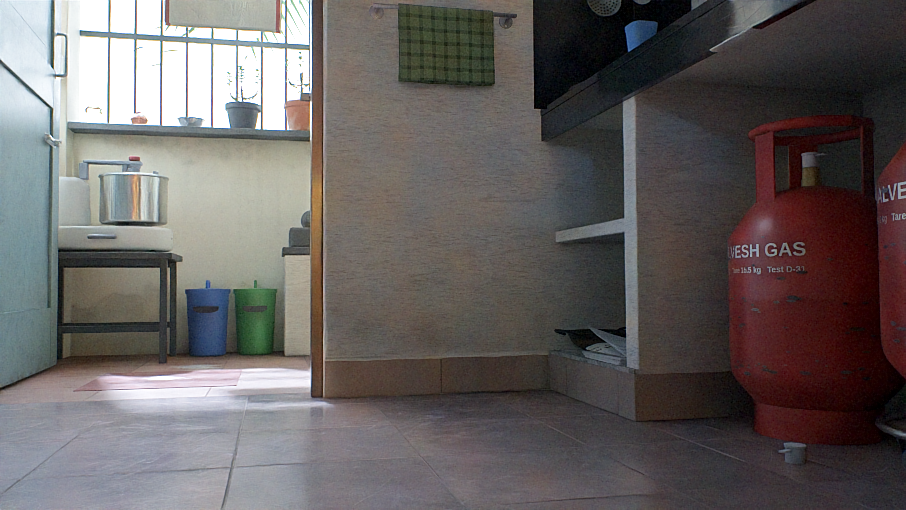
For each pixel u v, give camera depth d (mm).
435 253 2068
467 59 2042
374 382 2011
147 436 1497
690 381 1652
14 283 2297
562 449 1356
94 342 3272
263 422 1643
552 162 2154
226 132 3339
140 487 1117
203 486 1120
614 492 1075
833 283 1349
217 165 3413
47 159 2678
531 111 2145
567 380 1991
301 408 1826
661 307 1644
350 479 1156
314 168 2023
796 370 1370
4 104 2195
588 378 1859
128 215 2931
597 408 1800
